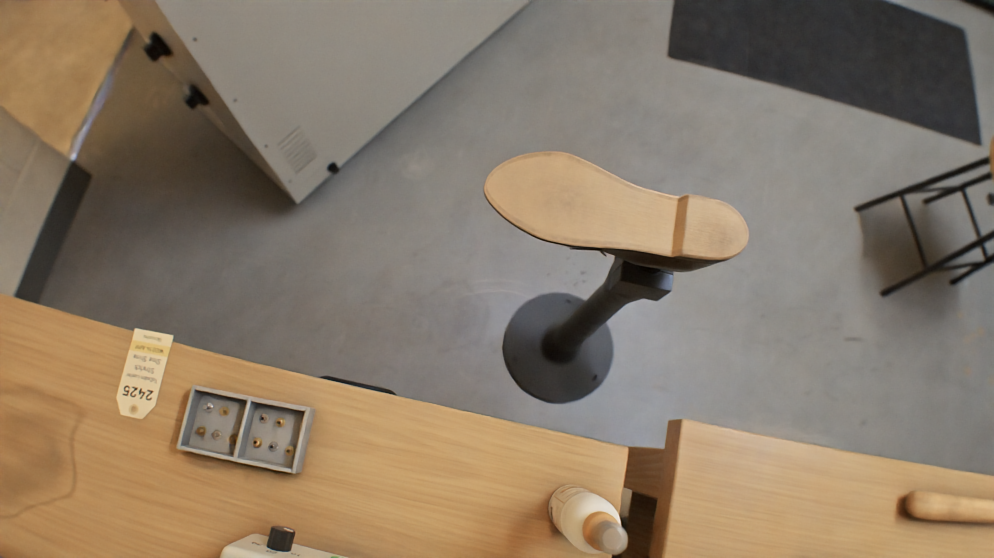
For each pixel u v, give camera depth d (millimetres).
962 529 551
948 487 564
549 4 1810
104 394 543
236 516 520
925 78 1829
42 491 511
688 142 1693
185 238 1518
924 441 1473
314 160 1382
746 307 1555
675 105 1727
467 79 1711
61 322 560
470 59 1732
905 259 1628
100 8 1724
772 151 1703
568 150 1661
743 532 542
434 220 1575
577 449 557
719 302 1554
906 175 1713
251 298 1483
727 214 607
